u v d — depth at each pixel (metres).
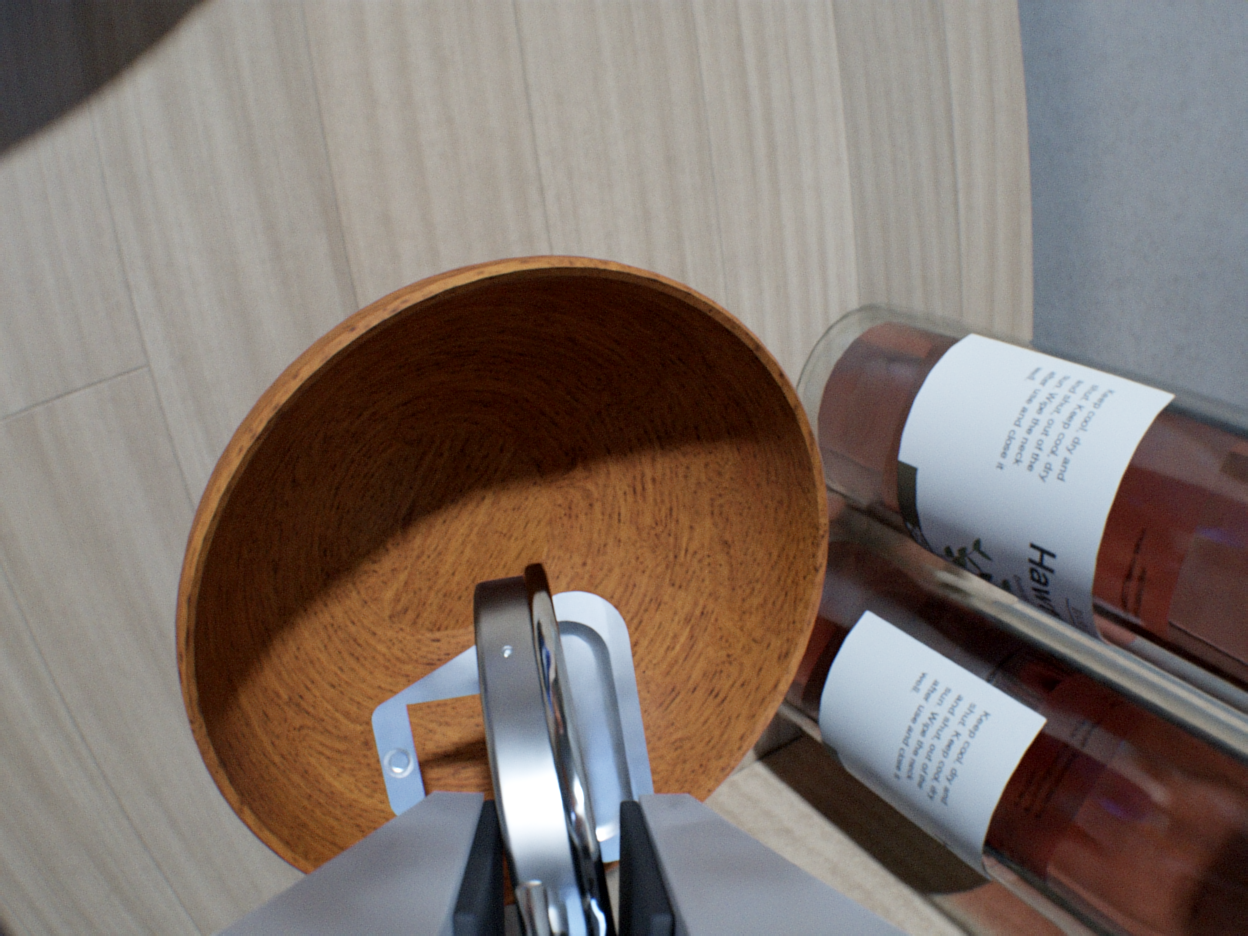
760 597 0.189
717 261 0.208
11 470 0.144
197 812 0.183
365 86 0.157
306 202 0.159
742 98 0.198
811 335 0.229
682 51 0.187
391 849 0.071
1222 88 0.203
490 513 0.190
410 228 0.171
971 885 0.210
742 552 0.190
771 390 0.161
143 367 0.152
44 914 0.168
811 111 0.208
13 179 0.129
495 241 0.180
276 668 0.159
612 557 0.200
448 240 0.175
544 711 0.082
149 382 0.154
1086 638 0.291
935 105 0.228
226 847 0.189
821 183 0.216
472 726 0.190
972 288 0.256
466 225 0.176
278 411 0.116
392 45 0.157
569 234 0.188
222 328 0.158
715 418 0.178
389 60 0.158
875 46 0.212
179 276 0.151
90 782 0.168
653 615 0.200
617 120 0.185
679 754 0.189
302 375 0.117
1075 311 0.282
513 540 0.194
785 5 0.195
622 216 0.193
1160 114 0.225
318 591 0.171
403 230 0.170
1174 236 0.237
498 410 0.181
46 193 0.133
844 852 0.230
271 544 0.156
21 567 0.149
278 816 0.141
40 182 0.132
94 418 0.150
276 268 0.160
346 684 0.175
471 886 0.067
